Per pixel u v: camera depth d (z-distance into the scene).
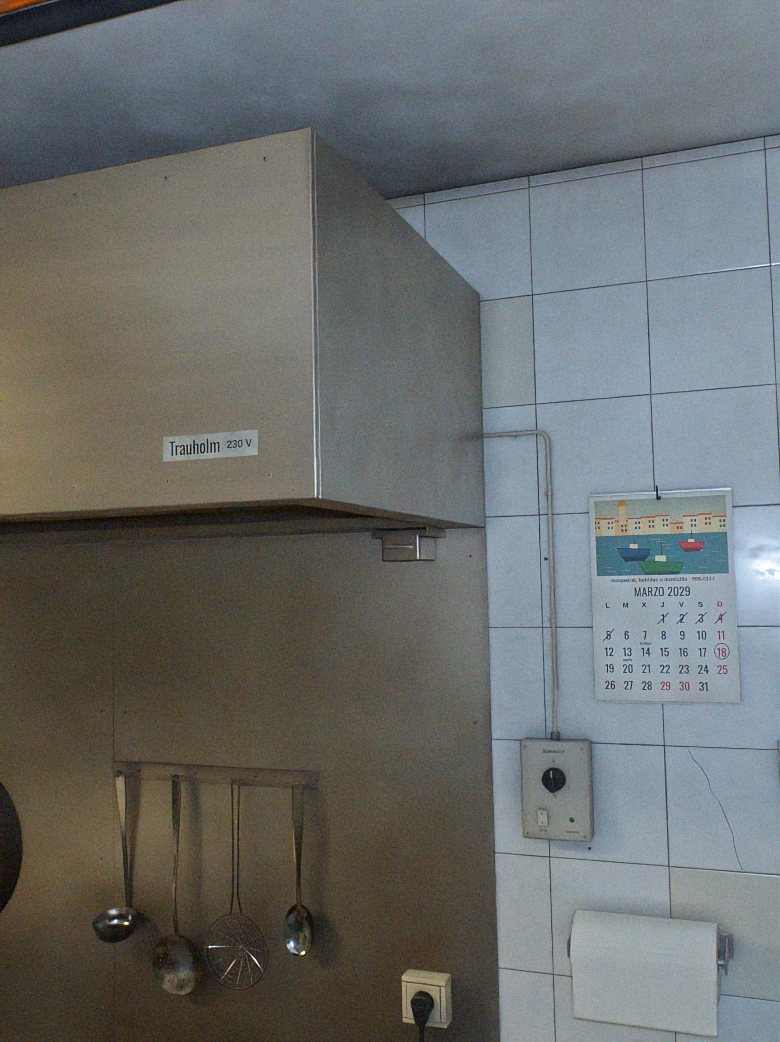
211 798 2.017
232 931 1.985
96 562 2.147
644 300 1.767
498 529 1.839
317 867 1.927
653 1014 1.562
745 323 1.704
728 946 1.639
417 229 1.928
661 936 1.583
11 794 2.194
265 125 1.631
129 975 2.064
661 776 1.714
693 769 1.696
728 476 1.701
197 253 1.222
